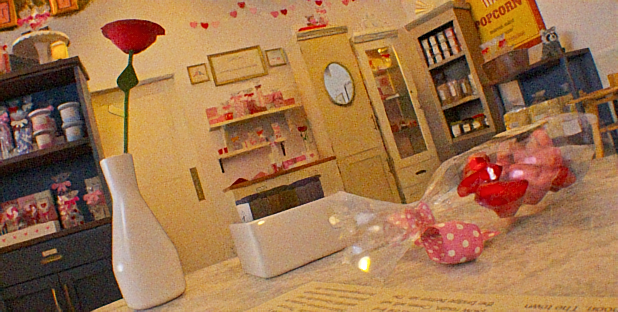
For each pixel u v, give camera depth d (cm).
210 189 354.7
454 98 357.7
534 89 314.9
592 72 261.0
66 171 230.6
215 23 376.2
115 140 344.9
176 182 355.7
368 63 377.0
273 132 378.5
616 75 234.1
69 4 259.3
